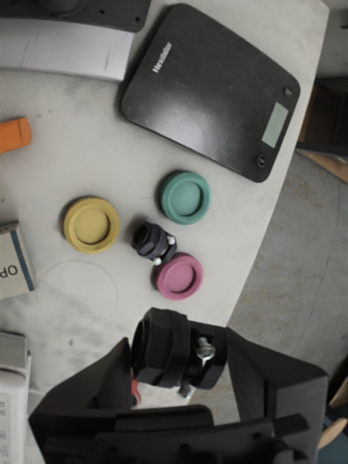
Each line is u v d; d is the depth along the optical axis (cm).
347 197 183.2
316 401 8.9
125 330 41.8
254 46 33.9
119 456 7.0
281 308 188.2
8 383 26.6
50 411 8.3
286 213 165.0
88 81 30.2
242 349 12.8
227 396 198.7
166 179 37.1
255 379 10.7
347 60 95.9
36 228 33.1
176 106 33.1
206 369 14.3
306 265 185.1
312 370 9.5
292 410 8.9
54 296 36.4
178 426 7.7
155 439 7.0
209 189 38.0
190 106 33.7
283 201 161.6
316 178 166.6
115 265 38.3
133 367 14.4
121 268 38.8
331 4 65.7
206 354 13.7
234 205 42.2
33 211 32.4
